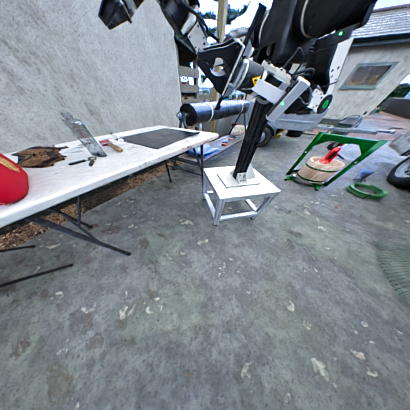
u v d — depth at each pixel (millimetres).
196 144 749
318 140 1319
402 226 1095
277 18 328
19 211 309
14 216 306
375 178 1723
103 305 663
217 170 963
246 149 648
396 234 1030
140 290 715
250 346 563
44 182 393
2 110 720
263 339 579
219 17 1552
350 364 529
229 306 667
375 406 458
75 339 571
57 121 901
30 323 608
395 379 503
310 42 340
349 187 1478
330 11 244
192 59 1556
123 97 1131
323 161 1399
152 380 493
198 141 755
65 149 613
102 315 633
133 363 523
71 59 813
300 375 507
